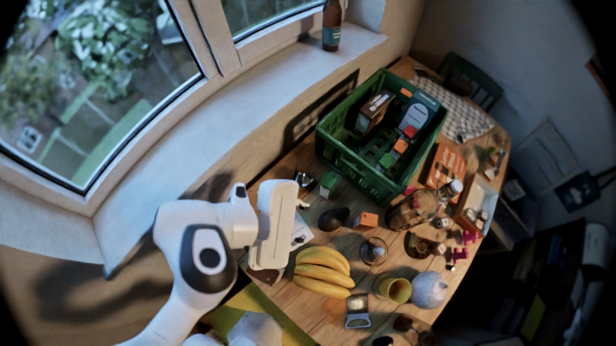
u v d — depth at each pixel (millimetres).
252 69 564
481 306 970
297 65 558
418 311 479
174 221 263
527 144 674
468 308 987
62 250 229
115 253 358
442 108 573
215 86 518
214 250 253
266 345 429
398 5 564
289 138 715
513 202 830
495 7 433
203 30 359
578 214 477
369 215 497
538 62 420
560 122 456
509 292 844
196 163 443
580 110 308
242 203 364
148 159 459
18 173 145
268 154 680
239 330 521
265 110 491
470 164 660
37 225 182
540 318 474
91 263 302
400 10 602
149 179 434
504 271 1042
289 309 514
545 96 480
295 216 625
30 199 185
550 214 721
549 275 552
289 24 511
